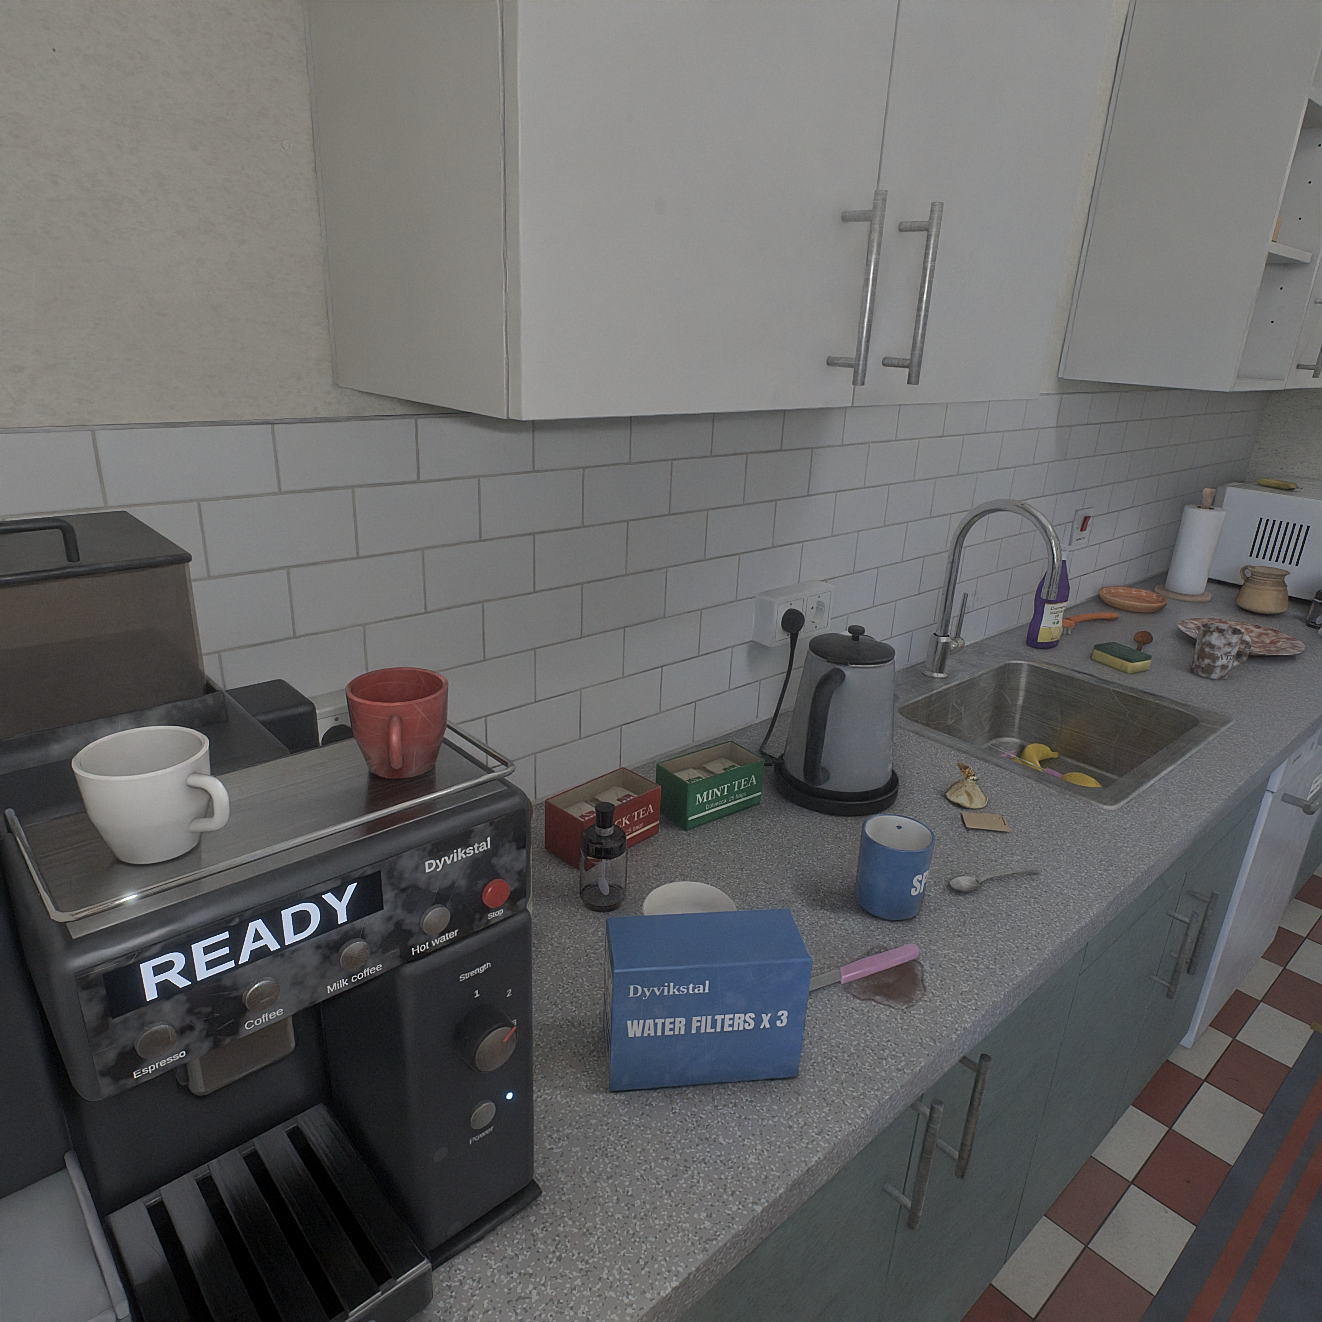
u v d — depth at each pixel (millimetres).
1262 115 1554
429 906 531
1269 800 1752
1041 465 1954
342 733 949
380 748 549
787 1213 722
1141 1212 1716
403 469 969
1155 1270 1610
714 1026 771
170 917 434
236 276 816
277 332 853
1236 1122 1926
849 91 803
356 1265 577
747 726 1510
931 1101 893
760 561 1414
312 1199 618
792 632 1432
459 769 582
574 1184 700
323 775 566
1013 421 1817
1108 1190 1758
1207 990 1916
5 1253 499
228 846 488
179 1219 601
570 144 637
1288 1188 1776
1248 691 1774
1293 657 1984
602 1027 856
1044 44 977
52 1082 532
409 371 782
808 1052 838
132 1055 435
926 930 1017
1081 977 1250
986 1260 1359
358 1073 638
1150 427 2292
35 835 489
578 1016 868
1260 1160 1834
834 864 1134
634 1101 777
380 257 778
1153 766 1434
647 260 711
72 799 527
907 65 843
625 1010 752
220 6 750
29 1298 477
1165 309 1724
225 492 855
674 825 1204
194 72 751
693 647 1368
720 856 1139
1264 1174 1803
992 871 1136
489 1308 610
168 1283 561
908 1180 1015
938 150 910
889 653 1225
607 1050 802
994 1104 1151
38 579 539
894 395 981
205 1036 458
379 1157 643
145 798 447
